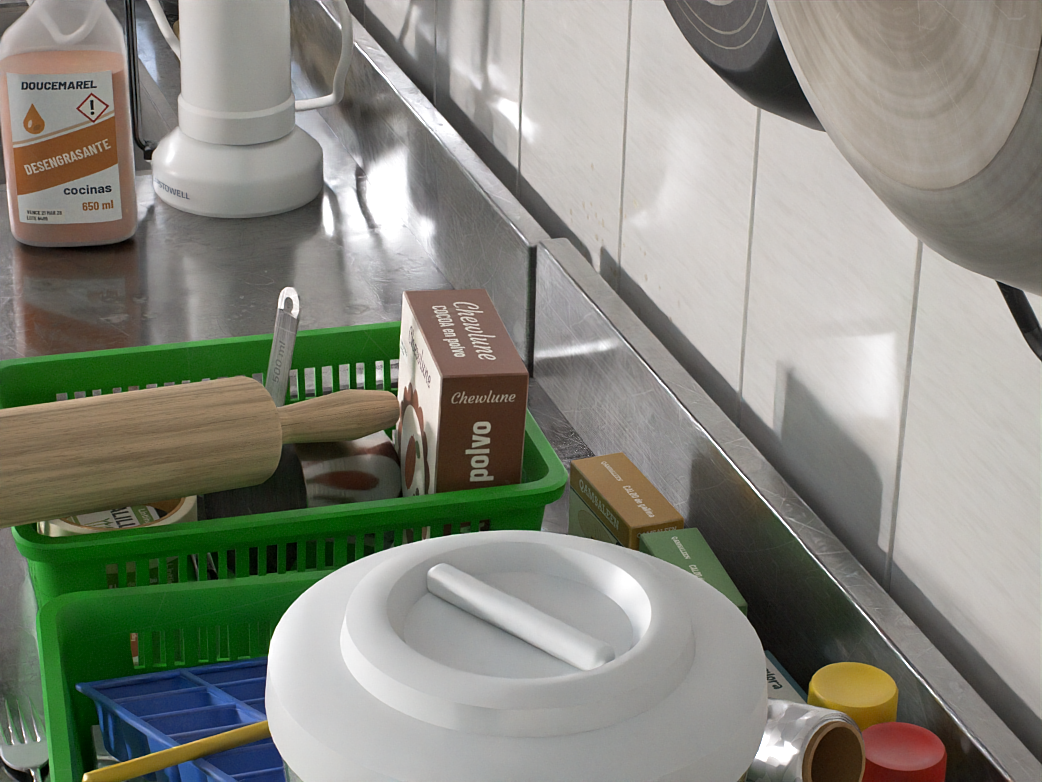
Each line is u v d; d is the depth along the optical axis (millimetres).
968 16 980
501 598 928
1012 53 956
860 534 1430
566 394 1738
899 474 1380
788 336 1489
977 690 1322
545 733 876
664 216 1647
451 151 1931
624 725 883
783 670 1403
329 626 936
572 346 1714
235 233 2041
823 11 1088
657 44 1623
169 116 2263
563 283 1715
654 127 1645
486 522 1445
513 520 1431
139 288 1945
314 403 1468
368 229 2054
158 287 1947
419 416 1459
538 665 909
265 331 1883
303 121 2262
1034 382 1227
